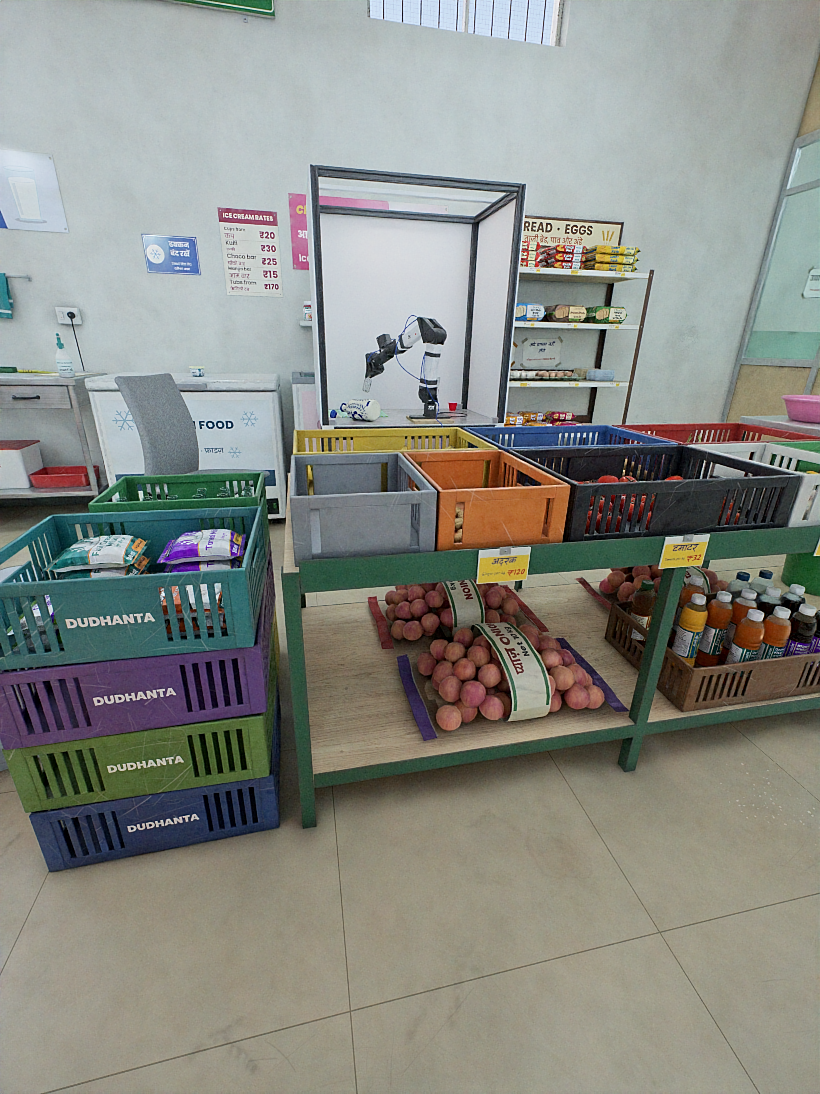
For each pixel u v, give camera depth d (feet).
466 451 4.118
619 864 3.512
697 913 3.223
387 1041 2.606
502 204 7.203
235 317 10.202
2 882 3.330
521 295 11.243
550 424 11.148
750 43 10.349
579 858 3.545
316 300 6.597
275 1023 2.666
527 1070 2.516
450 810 3.886
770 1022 2.719
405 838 3.660
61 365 8.508
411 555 3.044
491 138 9.987
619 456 4.452
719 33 10.163
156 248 9.486
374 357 8.213
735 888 3.378
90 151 8.785
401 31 9.074
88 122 8.641
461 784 4.117
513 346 11.631
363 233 8.117
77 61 8.338
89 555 3.341
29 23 8.067
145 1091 2.426
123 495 4.643
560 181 10.544
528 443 5.547
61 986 2.807
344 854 3.538
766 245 12.027
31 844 3.577
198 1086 2.444
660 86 10.286
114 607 2.796
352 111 9.351
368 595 7.176
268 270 10.006
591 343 12.011
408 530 3.030
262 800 3.570
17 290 9.294
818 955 3.022
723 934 3.113
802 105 11.016
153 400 7.140
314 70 9.016
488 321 8.167
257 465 9.231
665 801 4.006
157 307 9.853
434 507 3.007
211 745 3.289
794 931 3.141
